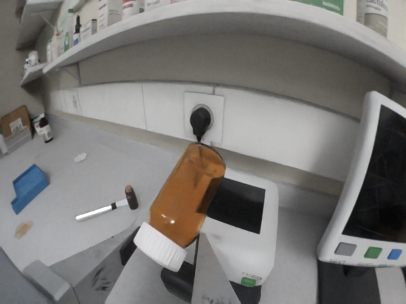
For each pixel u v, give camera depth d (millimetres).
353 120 186
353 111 210
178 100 309
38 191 313
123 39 258
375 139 106
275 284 207
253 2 118
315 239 267
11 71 522
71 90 484
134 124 393
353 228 131
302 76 235
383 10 61
